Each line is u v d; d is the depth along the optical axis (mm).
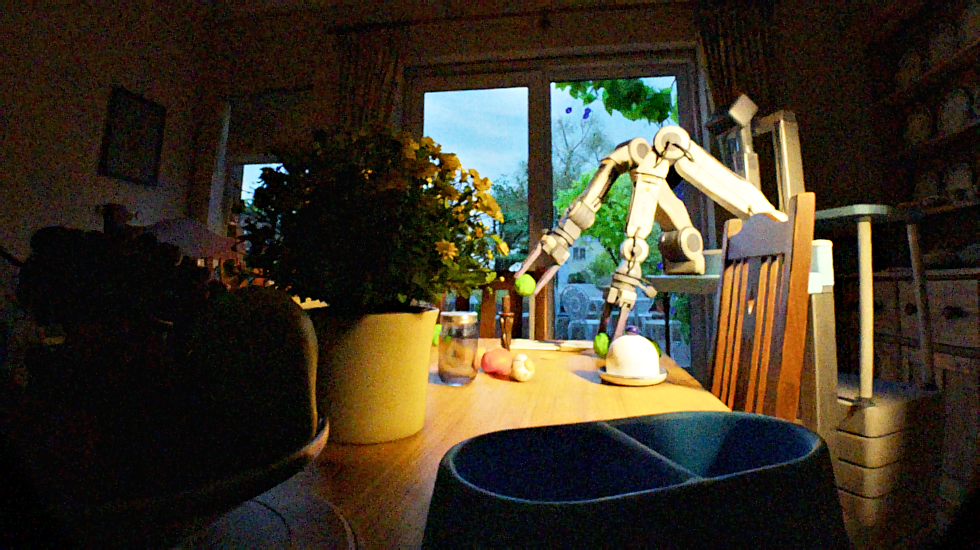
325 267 540
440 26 3325
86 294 298
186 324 312
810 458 305
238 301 259
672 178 2625
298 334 269
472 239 664
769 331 851
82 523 152
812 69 2901
